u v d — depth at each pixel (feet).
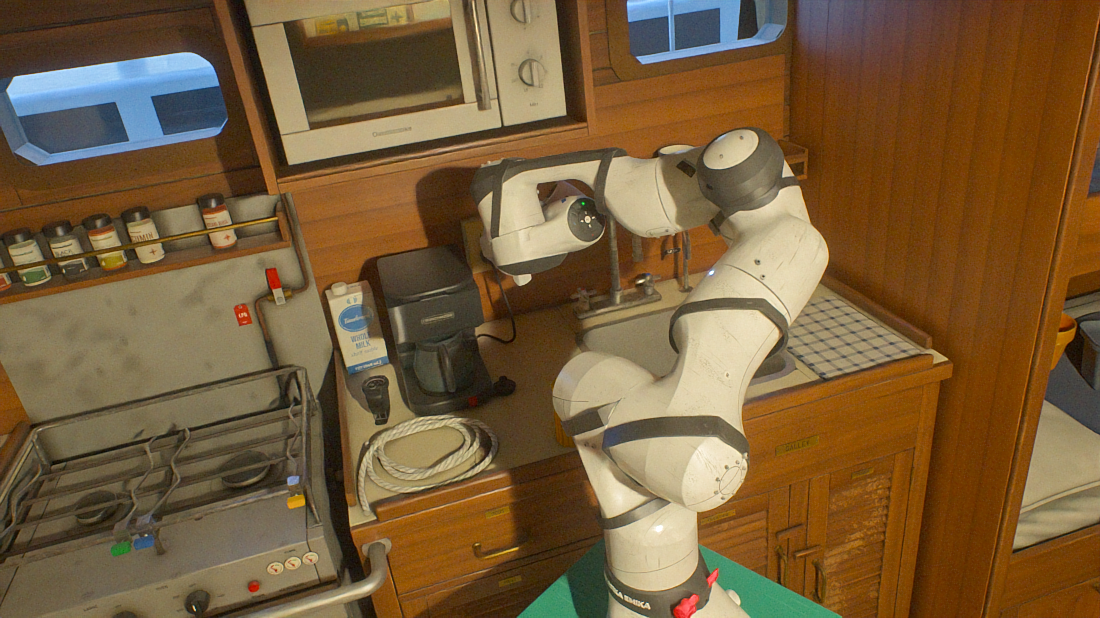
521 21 3.870
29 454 5.051
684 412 2.485
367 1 3.696
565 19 4.072
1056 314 4.044
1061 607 5.343
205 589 4.020
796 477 4.802
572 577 3.578
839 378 4.487
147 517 3.834
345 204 5.187
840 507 5.053
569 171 3.637
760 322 2.688
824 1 5.198
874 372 4.513
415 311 4.423
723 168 2.919
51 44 4.371
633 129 5.556
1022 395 4.305
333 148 3.926
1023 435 4.375
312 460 4.716
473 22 3.738
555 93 4.137
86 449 5.365
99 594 3.897
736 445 2.432
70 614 3.855
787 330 2.711
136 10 4.439
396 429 4.614
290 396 5.639
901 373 4.574
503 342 5.505
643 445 2.501
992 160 4.140
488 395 4.843
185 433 5.151
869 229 5.277
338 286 5.156
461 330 4.595
